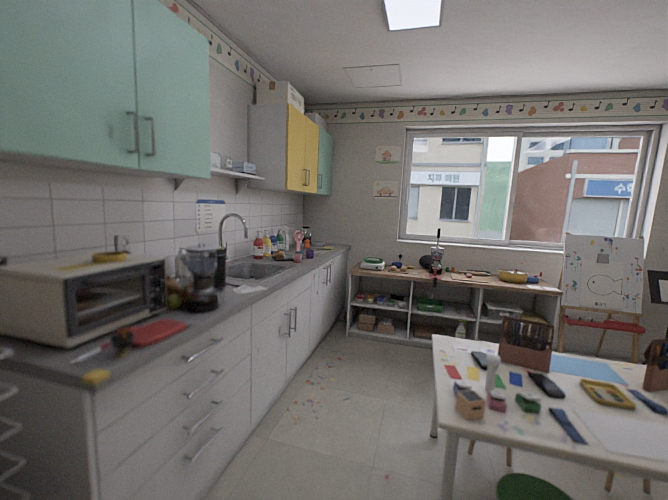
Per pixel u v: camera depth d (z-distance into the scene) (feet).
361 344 9.954
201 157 4.736
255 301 4.957
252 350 5.266
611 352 9.809
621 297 8.439
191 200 6.144
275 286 5.618
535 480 3.899
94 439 2.696
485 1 5.348
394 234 11.178
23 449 2.893
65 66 2.891
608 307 8.497
